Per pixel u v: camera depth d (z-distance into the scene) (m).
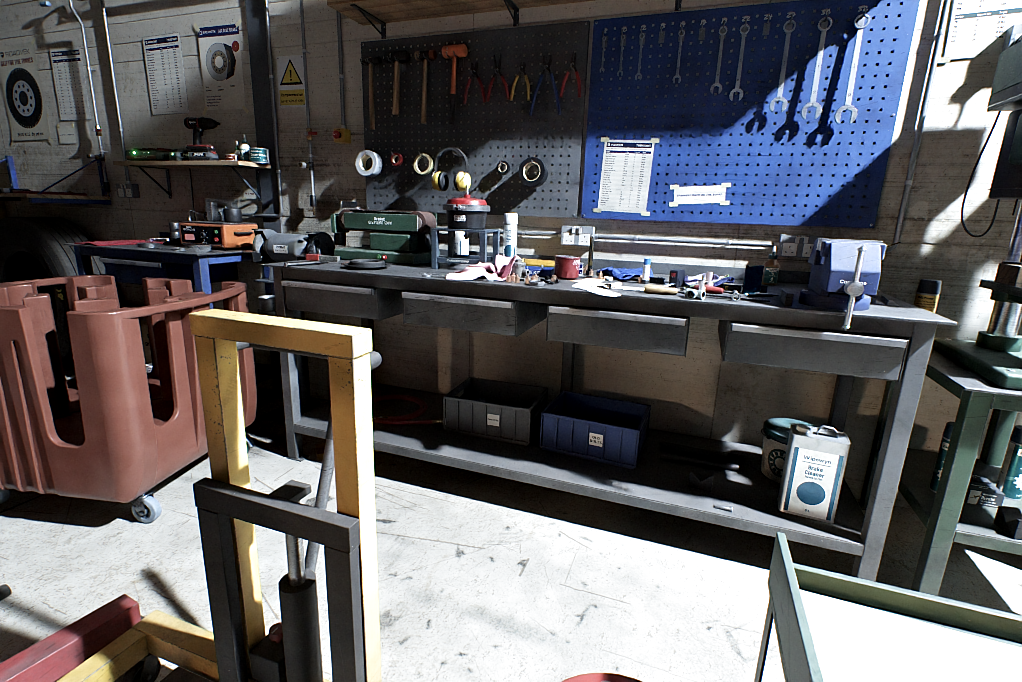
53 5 3.177
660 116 2.100
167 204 3.202
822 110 1.925
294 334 0.842
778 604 0.686
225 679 1.071
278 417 2.792
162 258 2.582
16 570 1.602
